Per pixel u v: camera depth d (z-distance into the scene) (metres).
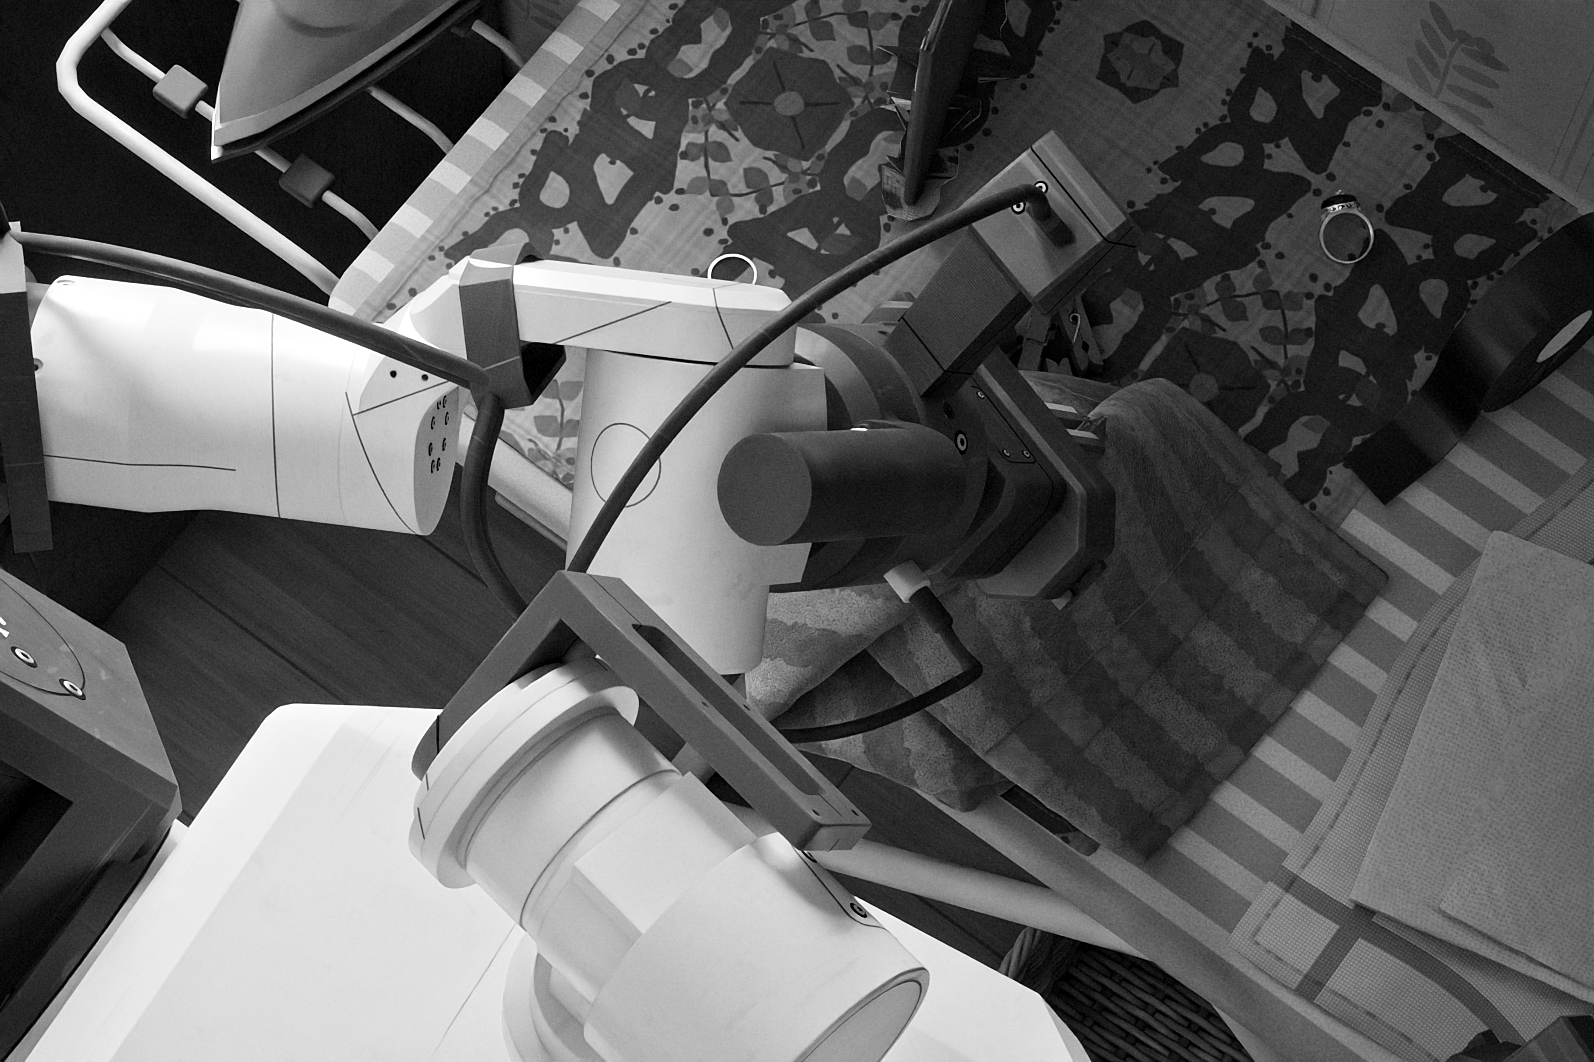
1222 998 1.590
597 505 1.338
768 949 0.946
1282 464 1.661
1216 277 1.689
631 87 1.711
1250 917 1.596
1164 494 1.613
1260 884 1.602
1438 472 1.664
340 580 2.548
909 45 1.721
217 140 1.694
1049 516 1.486
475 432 1.322
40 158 2.057
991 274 1.387
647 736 2.519
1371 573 1.646
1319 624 1.638
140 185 2.182
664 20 1.722
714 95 1.711
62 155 2.077
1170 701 1.620
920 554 1.430
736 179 1.698
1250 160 1.708
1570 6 1.769
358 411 1.337
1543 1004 1.587
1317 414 1.669
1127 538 1.600
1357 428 1.668
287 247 1.685
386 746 1.088
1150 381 1.628
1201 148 1.709
